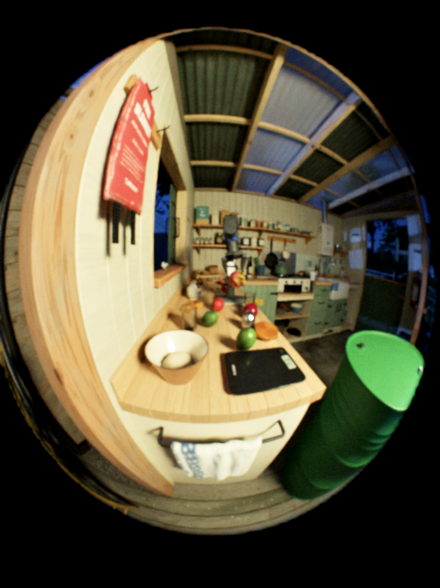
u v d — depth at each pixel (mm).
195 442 288
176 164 810
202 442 289
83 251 183
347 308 2088
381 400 122
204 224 1973
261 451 324
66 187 116
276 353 417
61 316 131
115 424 199
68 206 131
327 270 2390
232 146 1288
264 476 431
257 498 277
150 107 211
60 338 123
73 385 126
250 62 312
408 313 677
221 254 2268
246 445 224
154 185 482
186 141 1019
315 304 1865
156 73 202
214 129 1048
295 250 2306
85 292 192
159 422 267
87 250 194
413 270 598
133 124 174
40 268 93
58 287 128
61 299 134
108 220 249
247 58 282
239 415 249
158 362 350
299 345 1906
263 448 319
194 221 2168
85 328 187
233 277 625
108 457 157
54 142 56
